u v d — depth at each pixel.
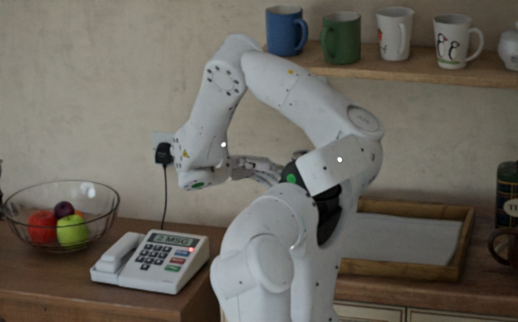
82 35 3.207
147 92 3.210
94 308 2.915
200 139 2.697
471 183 3.054
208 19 3.098
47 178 3.379
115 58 3.203
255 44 2.531
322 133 2.479
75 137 3.313
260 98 2.507
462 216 2.959
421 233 2.901
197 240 3.043
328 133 2.475
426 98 3.013
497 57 2.878
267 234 2.126
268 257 2.100
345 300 2.756
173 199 3.294
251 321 2.098
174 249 3.024
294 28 2.903
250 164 2.882
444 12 2.929
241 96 2.570
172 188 3.284
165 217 3.319
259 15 3.058
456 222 2.945
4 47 3.281
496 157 3.014
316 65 2.859
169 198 3.296
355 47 2.852
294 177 2.254
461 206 3.046
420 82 2.792
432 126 3.032
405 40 2.812
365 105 3.061
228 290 2.117
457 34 2.771
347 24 2.824
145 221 3.299
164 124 3.228
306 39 2.889
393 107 3.043
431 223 2.944
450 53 2.792
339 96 2.496
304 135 3.132
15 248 3.173
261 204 2.186
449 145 3.037
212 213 3.276
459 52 2.791
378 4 2.967
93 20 3.184
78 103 3.276
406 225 2.940
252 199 3.231
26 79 3.295
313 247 2.271
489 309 2.641
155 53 3.168
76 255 3.129
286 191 2.226
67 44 3.227
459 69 2.806
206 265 3.060
